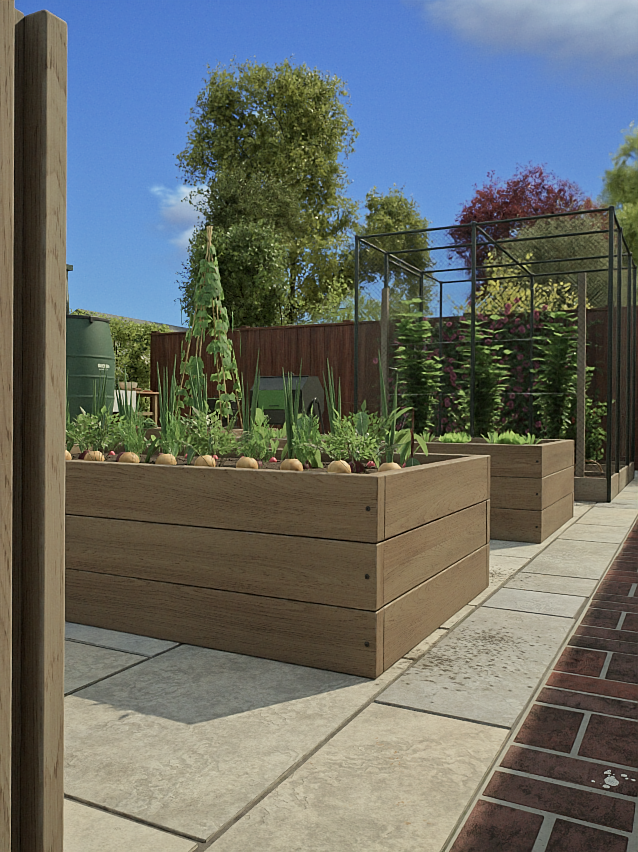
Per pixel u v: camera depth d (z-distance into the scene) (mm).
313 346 9816
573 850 981
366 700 1493
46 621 613
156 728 1352
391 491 1676
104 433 2194
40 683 611
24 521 618
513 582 2562
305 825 1037
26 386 616
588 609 2211
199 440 1932
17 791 617
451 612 2103
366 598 1612
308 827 1032
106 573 1974
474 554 2318
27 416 616
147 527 1895
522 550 3172
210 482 1806
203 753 1253
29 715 616
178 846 984
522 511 3376
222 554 1788
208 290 6554
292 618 1701
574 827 1036
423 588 1883
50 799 619
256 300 22638
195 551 1825
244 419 2212
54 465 619
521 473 3377
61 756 629
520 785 1154
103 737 1312
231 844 989
